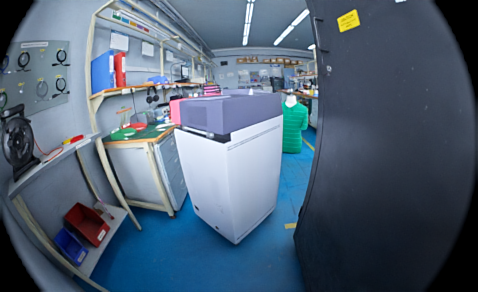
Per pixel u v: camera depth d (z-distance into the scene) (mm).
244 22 3498
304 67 6734
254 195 801
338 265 268
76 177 655
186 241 869
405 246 73
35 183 231
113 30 794
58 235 266
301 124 1939
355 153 308
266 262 690
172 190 1047
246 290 512
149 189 1050
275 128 812
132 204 1064
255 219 890
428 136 76
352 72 274
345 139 356
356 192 289
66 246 288
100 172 957
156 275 556
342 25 238
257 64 6844
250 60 6532
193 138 711
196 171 799
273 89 6740
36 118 271
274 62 6554
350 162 330
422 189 80
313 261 442
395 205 141
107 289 297
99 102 783
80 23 409
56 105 447
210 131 587
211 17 2997
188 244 845
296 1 1979
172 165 1100
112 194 1069
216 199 745
